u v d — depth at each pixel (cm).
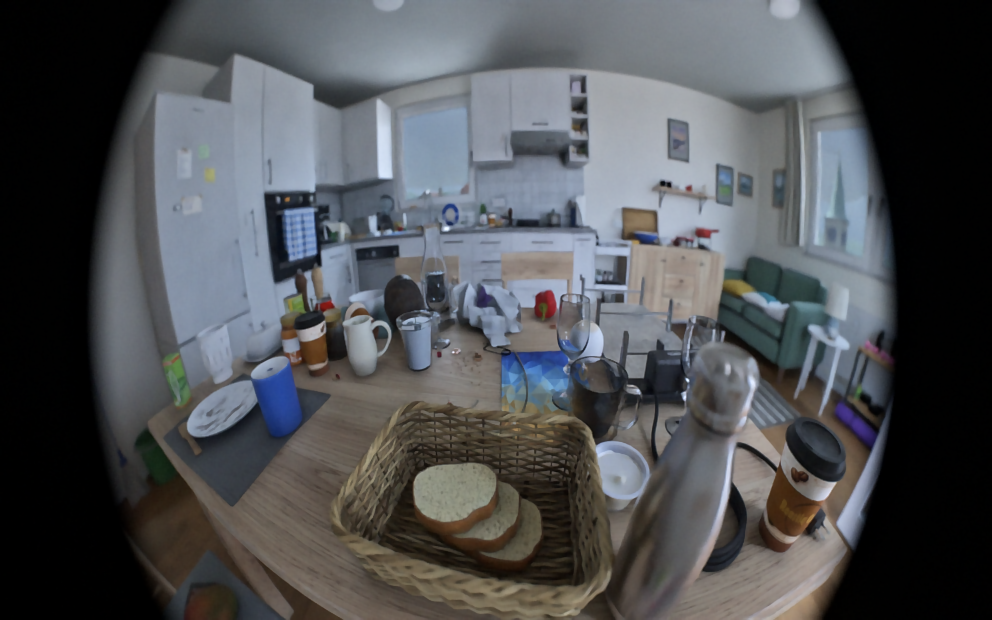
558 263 138.3
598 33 172.4
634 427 38.3
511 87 225.8
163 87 66.6
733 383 9.5
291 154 168.9
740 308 203.9
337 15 128.0
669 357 40.0
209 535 66.0
